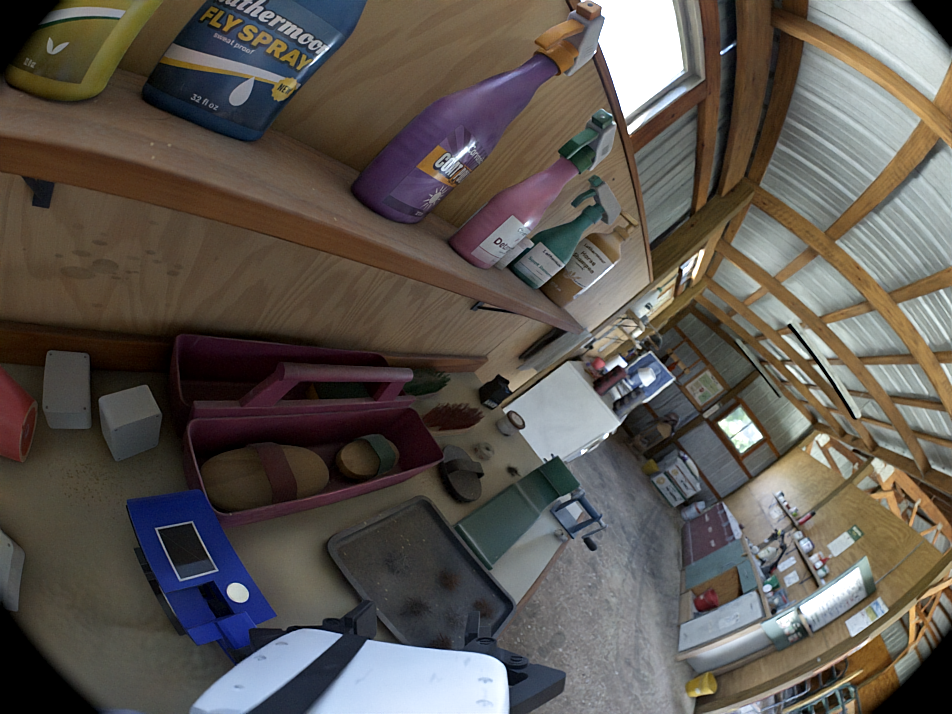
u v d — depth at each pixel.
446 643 0.330
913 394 1.190
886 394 1.569
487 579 0.480
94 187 0.064
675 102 0.672
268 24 0.097
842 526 1.830
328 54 0.141
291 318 0.468
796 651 0.892
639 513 3.472
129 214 0.190
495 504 0.667
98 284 0.206
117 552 0.147
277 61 0.122
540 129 0.416
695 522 3.951
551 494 0.844
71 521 0.119
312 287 0.445
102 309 0.228
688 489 4.467
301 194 0.172
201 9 0.065
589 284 0.646
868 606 0.662
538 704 0.072
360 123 0.283
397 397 0.540
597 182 0.484
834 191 0.966
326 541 0.371
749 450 4.828
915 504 1.478
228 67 0.107
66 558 0.083
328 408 0.424
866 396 1.991
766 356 3.972
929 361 0.802
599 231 0.799
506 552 0.586
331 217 0.180
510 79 0.217
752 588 1.754
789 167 1.129
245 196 0.125
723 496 4.957
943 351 0.693
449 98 0.208
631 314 1.950
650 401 5.882
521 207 0.325
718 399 5.229
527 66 0.217
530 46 0.280
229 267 0.328
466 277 0.303
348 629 0.124
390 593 0.362
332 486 0.448
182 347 0.331
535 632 1.263
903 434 1.382
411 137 0.218
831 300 1.721
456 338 0.870
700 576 2.536
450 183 0.275
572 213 0.661
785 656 0.931
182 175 0.095
